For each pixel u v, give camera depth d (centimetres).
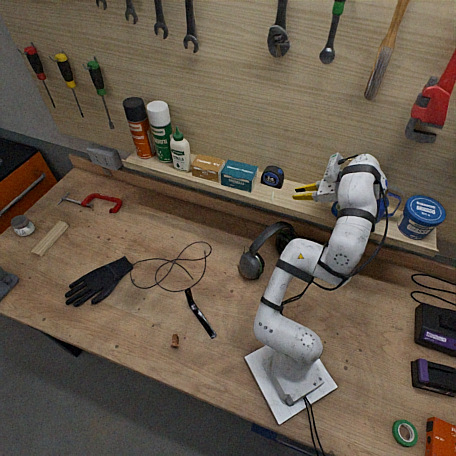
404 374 96.3
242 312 107.1
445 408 90.9
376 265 120.9
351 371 96.4
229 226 130.3
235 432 161.0
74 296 106.9
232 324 104.3
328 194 86.4
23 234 122.0
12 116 140.2
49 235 122.0
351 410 89.7
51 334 100.5
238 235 127.6
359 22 67.2
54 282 111.6
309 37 72.6
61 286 110.7
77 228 126.9
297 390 84.2
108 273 111.8
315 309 108.7
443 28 63.0
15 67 117.3
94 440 156.8
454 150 80.0
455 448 81.4
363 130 84.5
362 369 96.8
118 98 106.4
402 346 101.7
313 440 84.5
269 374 93.0
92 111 115.3
